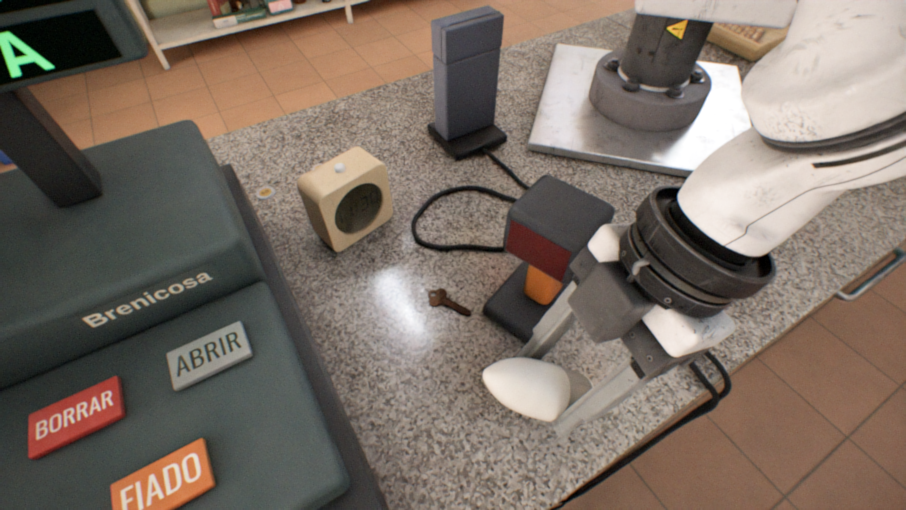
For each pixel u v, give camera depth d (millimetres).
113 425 267
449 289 480
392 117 687
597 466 366
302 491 244
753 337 441
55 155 296
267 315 316
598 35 860
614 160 603
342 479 251
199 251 297
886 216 546
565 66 753
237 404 275
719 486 1179
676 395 404
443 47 519
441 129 621
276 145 643
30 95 284
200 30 2614
